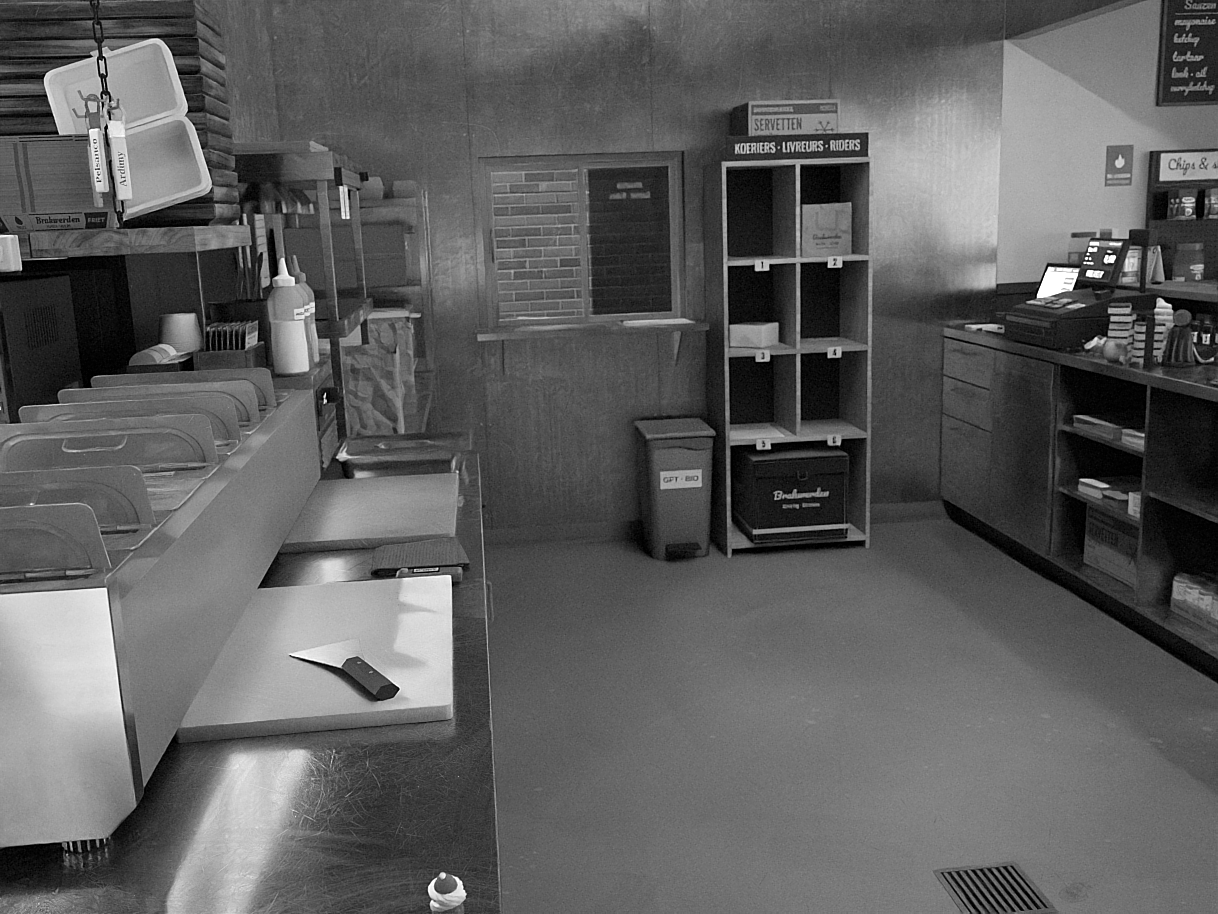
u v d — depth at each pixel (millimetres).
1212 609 3722
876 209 5276
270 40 4847
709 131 5125
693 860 2740
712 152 5144
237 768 1304
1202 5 5241
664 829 2883
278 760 1320
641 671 3881
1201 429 3868
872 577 4767
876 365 5422
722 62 5072
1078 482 4507
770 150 4783
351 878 1076
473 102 4991
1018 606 4364
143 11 2264
